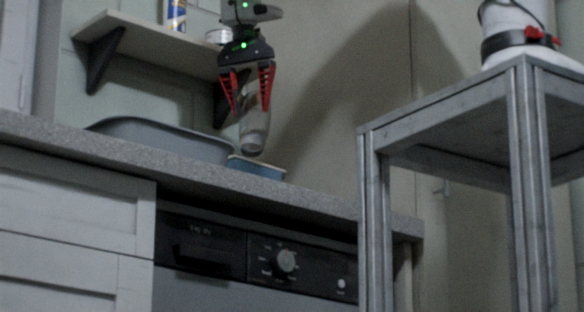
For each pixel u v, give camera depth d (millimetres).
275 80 3089
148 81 2984
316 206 2368
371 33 2845
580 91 1890
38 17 2962
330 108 2898
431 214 2605
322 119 2911
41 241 2008
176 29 2937
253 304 2297
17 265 1969
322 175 2865
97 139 2082
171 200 2304
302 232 2423
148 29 2821
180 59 2977
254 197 2285
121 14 2775
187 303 2201
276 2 3161
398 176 2668
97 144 2079
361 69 2843
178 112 3019
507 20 2094
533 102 1814
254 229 2344
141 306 2100
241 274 2292
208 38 3025
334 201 2403
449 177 2206
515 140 1807
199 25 3136
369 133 2093
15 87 2847
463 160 2207
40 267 1995
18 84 2855
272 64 2648
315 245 2439
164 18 2957
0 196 1990
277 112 3053
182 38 2872
